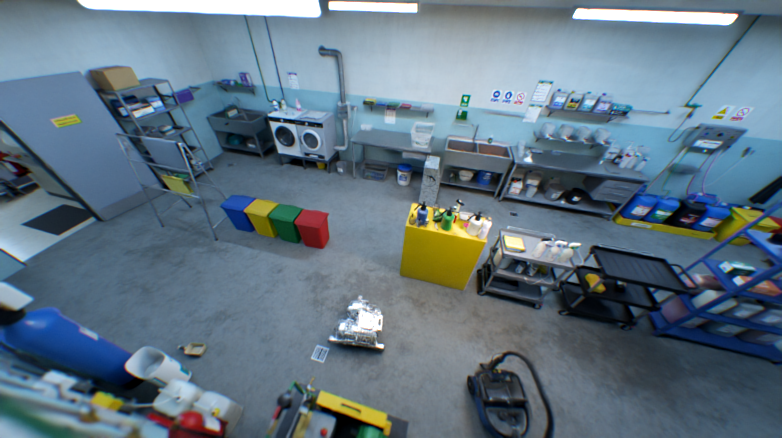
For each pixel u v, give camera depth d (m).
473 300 3.152
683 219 4.042
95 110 3.581
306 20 4.244
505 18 3.548
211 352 2.610
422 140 4.412
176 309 2.964
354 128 5.322
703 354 2.710
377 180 5.234
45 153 3.307
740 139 3.703
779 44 3.020
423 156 4.534
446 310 3.039
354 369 2.521
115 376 2.159
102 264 3.438
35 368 2.358
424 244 2.870
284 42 4.572
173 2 1.002
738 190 4.136
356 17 4.023
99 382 2.379
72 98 3.357
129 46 3.979
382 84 4.586
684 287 2.342
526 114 4.262
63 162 3.473
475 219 2.558
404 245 2.976
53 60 3.258
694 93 3.516
